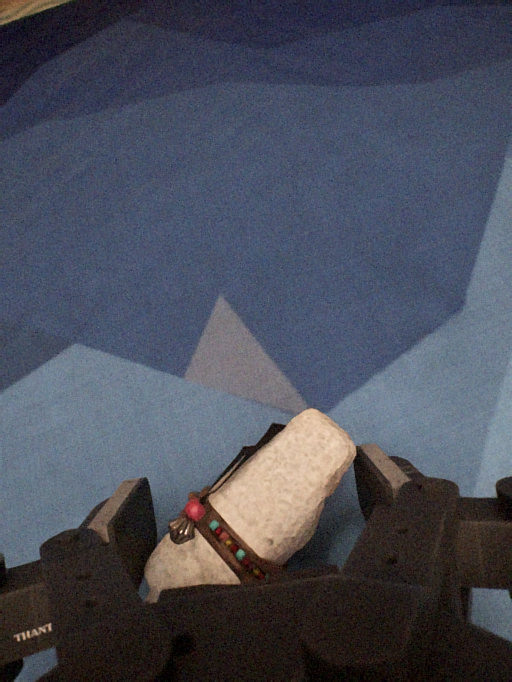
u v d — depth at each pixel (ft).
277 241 0.770
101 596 0.226
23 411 0.686
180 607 0.240
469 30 0.956
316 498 0.411
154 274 0.771
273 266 0.747
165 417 0.653
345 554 0.545
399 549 0.227
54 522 0.606
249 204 0.815
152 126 0.946
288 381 0.654
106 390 0.685
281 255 0.755
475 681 0.168
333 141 0.859
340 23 1.024
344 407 0.626
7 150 0.971
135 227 0.825
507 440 0.580
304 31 1.028
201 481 0.606
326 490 0.421
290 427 0.437
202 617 0.229
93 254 0.809
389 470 0.386
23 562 0.588
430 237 0.734
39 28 1.181
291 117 0.904
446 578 0.253
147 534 0.449
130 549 0.393
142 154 0.911
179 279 0.760
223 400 0.654
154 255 0.790
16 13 1.238
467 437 0.588
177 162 0.887
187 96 0.976
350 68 0.949
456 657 0.180
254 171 0.850
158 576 0.395
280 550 0.402
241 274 0.748
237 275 0.749
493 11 0.975
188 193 0.846
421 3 1.020
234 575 0.389
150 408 0.662
